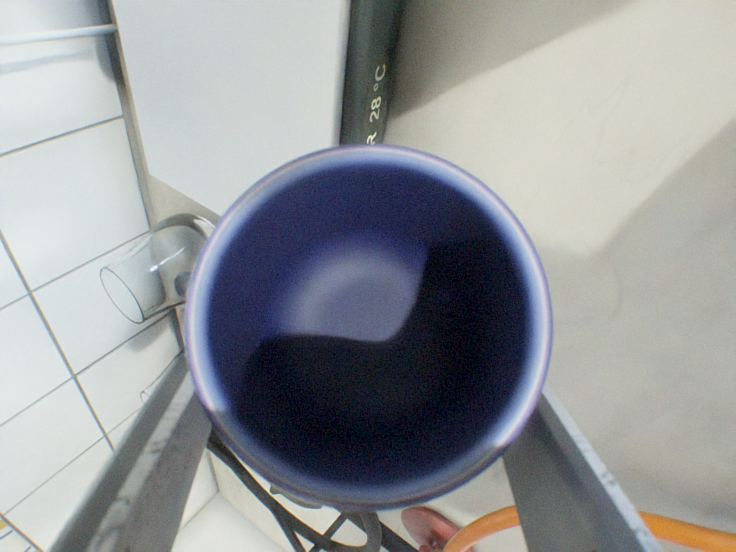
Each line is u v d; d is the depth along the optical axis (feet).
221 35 0.823
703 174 0.645
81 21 1.217
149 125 1.110
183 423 0.297
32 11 1.115
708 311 0.736
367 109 0.794
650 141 0.664
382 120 0.856
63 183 1.388
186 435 0.307
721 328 0.737
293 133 0.844
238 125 0.921
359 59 0.721
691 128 0.626
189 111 0.990
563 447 0.305
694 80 0.597
